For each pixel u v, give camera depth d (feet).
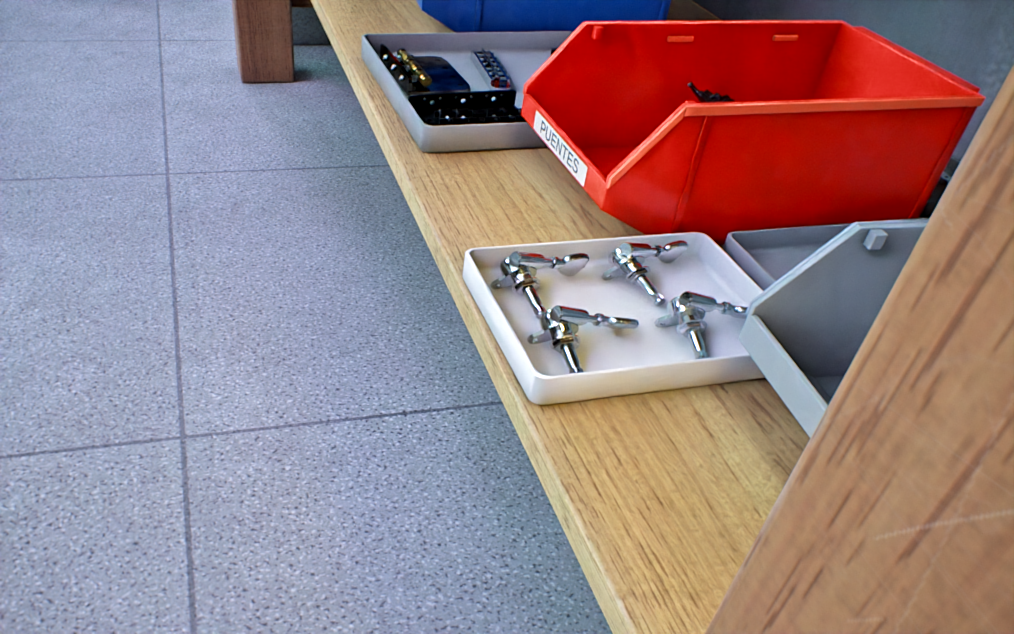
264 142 3.143
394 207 2.846
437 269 2.575
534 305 1.439
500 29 2.449
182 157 3.000
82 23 3.940
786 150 1.571
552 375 1.328
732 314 1.448
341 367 2.185
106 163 2.922
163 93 3.408
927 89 1.708
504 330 1.348
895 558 0.265
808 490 0.302
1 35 3.747
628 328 1.403
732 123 1.498
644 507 1.147
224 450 1.927
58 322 2.234
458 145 1.923
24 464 1.848
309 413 2.043
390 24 2.585
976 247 0.223
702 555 1.091
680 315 1.419
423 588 1.683
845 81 1.914
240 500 1.818
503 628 1.627
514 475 1.939
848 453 0.280
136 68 3.582
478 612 1.650
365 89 2.181
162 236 2.595
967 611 0.241
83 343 2.177
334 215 2.774
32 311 2.261
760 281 1.539
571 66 1.804
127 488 1.819
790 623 0.322
